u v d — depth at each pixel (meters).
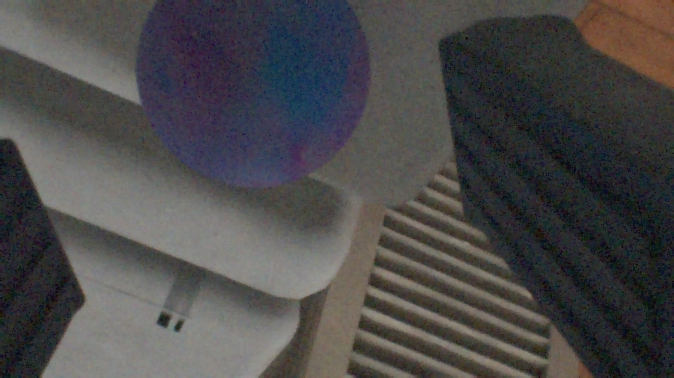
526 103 0.061
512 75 0.066
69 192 0.199
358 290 0.967
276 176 0.111
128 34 0.144
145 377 0.280
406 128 0.147
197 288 0.226
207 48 0.100
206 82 0.101
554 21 0.074
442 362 0.964
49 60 0.157
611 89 0.057
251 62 0.100
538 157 0.059
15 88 0.193
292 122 0.104
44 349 0.079
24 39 0.153
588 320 0.058
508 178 0.068
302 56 0.102
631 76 0.061
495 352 1.014
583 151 0.052
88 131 0.195
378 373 0.932
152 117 0.110
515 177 0.066
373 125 0.149
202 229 0.200
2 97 0.191
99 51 0.150
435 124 0.144
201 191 0.199
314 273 0.207
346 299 0.954
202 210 0.199
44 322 0.080
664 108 0.054
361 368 0.929
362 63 0.110
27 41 0.153
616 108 0.054
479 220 0.082
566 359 1.037
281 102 0.102
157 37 0.105
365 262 0.992
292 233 0.202
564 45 0.069
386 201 0.168
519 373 0.999
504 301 1.046
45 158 0.193
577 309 0.060
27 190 0.082
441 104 0.139
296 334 1.004
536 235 0.065
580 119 0.056
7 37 0.154
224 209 0.199
